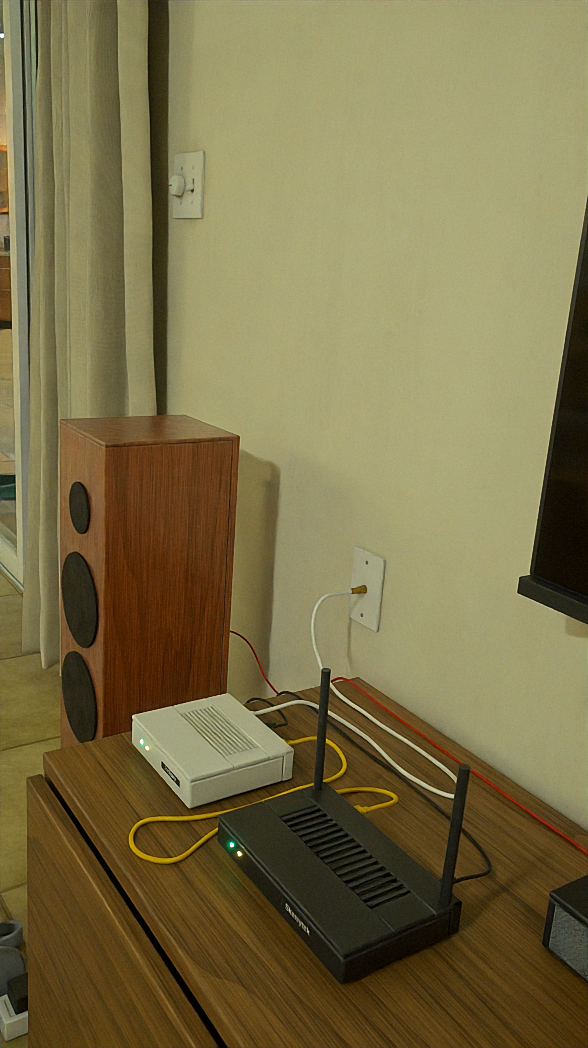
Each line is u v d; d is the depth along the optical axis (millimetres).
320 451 1422
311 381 1424
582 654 1029
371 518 1330
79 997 948
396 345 1244
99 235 1762
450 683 1221
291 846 853
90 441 1318
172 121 1723
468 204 1107
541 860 917
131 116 1665
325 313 1375
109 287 1808
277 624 1585
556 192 997
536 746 1102
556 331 1014
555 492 894
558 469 888
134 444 1297
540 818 981
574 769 1056
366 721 1167
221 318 1643
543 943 793
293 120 1395
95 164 1722
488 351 1103
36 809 1019
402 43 1177
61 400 2045
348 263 1315
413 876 823
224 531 1421
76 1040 971
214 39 1565
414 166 1180
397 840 932
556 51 980
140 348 1785
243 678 1710
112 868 885
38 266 2085
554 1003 741
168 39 1703
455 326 1145
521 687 1113
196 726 1043
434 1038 700
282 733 1124
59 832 953
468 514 1159
